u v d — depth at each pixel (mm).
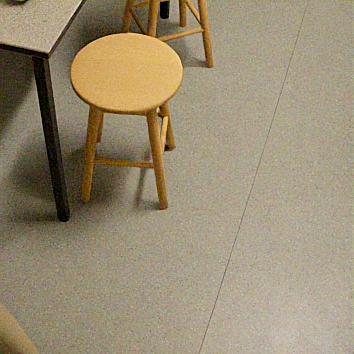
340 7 2958
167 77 2012
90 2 2916
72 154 2428
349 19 2913
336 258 2214
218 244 2233
